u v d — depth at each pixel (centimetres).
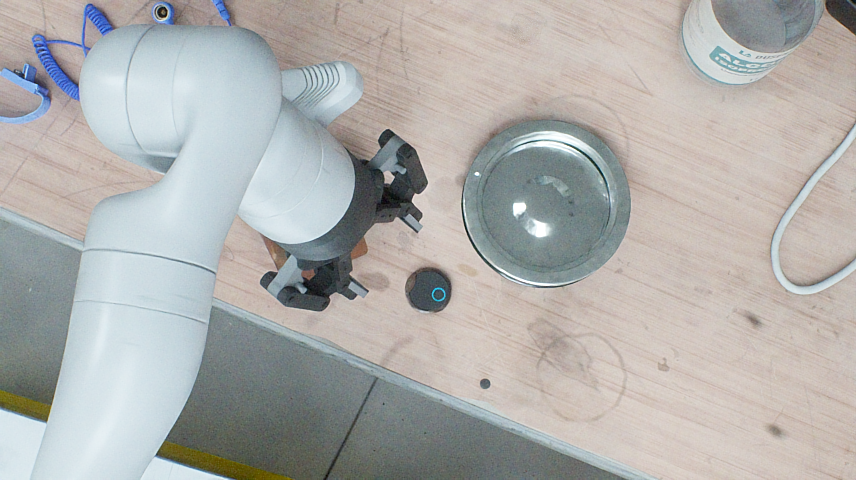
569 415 120.1
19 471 131.2
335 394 200.8
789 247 122.9
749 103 124.2
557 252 121.5
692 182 123.1
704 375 121.1
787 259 122.7
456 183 122.0
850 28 124.4
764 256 122.7
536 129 120.5
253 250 120.4
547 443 166.2
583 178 122.4
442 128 122.5
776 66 124.8
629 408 120.5
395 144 100.2
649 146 123.3
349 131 122.1
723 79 120.8
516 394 120.1
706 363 121.3
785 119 124.2
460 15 123.8
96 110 76.6
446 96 122.9
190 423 199.3
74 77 121.4
